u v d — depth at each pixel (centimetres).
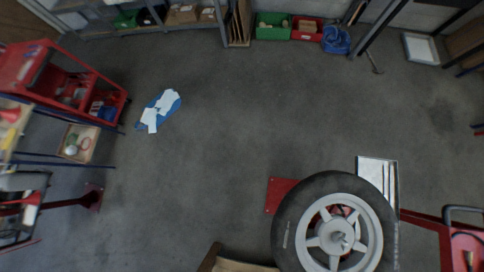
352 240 36.9
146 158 137.7
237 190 122.2
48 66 104.5
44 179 77.5
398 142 116.0
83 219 128.2
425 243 93.2
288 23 156.4
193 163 131.6
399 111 122.9
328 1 142.1
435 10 121.1
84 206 124.7
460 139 109.1
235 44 156.8
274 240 38.5
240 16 122.7
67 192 138.1
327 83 137.9
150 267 111.1
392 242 33.3
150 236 118.3
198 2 167.8
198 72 156.5
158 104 146.8
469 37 114.8
